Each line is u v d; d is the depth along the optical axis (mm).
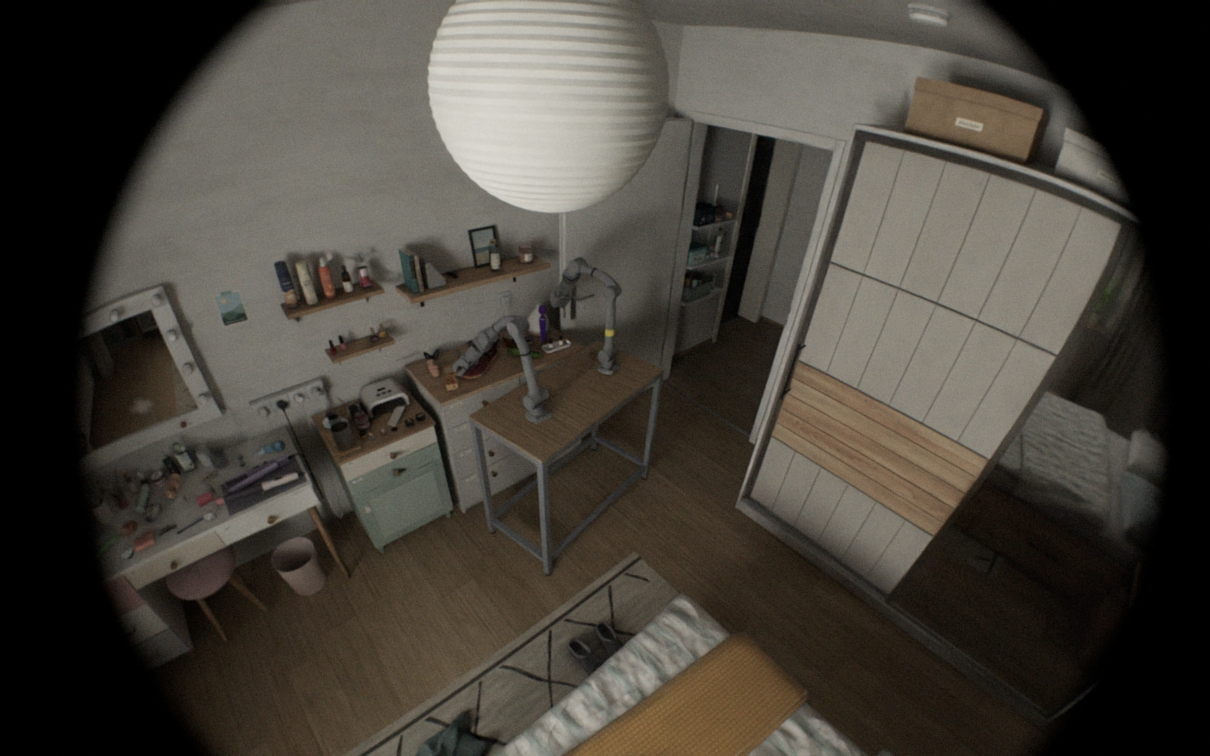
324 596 2314
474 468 2667
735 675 1610
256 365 2003
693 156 2991
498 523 2616
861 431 2199
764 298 4950
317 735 1794
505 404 2273
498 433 2105
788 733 1477
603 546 2704
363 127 1831
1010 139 1380
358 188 1945
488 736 1880
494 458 2738
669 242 3228
